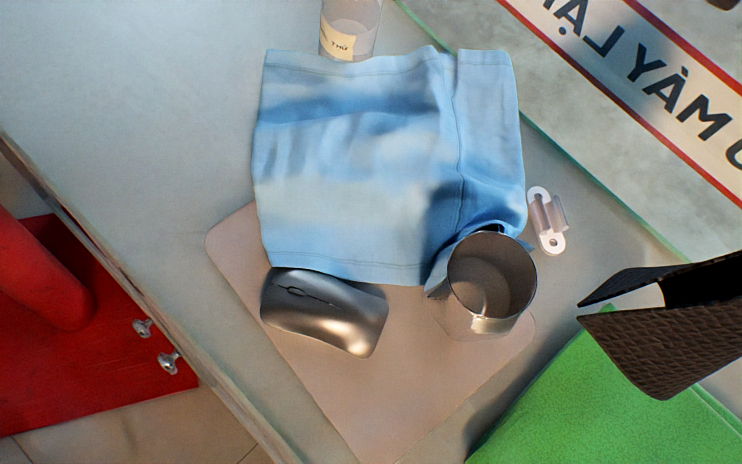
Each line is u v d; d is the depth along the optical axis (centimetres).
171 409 153.6
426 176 60.4
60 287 134.5
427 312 59.2
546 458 55.2
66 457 147.9
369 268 59.7
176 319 57.6
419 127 60.9
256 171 58.6
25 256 116.4
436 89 65.3
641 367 45.8
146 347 156.7
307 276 56.8
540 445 55.5
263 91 65.5
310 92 65.6
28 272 120.1
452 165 62.1
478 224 58.5
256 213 60.8
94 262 162.4
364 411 55.6
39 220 164.6
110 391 152.4
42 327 155.8
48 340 154.9
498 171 63.6
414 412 56.0
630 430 56.8
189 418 153.4
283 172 58.7
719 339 40.7
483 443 54.7
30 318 156.2
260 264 59.1
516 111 66.3
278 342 56.8
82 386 152.2
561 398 57.0
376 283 59.7
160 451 150.3
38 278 124.4
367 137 60.5
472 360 58.2
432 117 62.0
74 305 144.8
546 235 63.0
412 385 56.8
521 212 61.4
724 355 42.5
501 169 63.7
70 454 148.2
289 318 55.7
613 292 44.5
